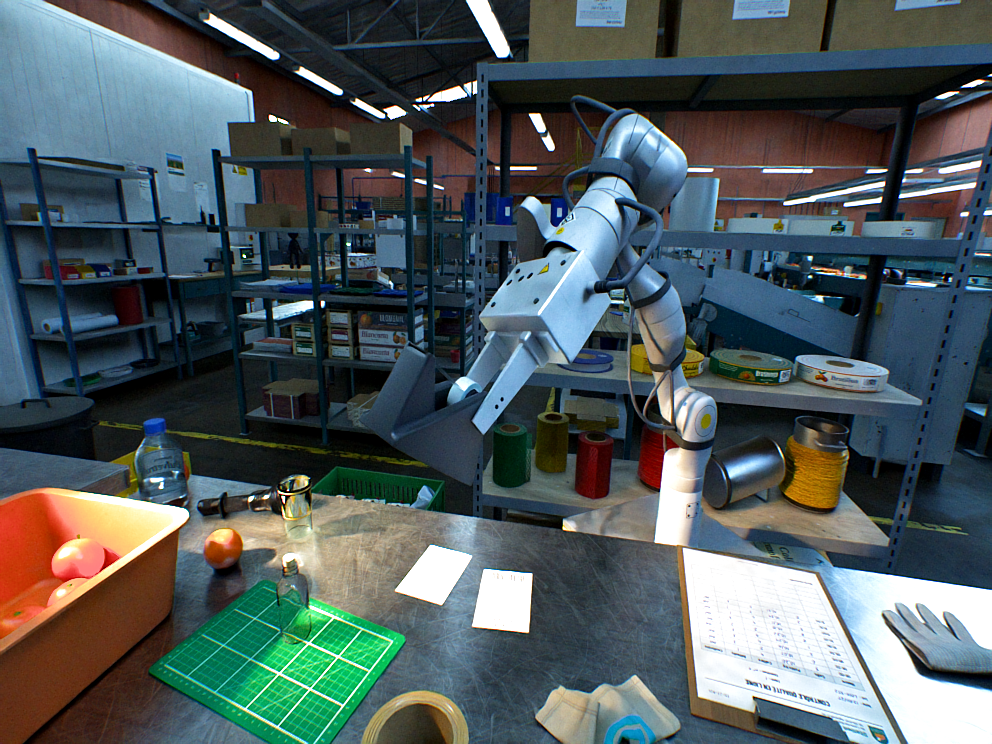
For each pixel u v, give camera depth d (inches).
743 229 60.21
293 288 136.32
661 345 37.73
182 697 21.62
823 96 66.54
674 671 23.68
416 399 15.30
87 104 174.39
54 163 149.22
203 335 223.95
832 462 67.35
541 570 30.73
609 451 71.10
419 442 15.62
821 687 22.80
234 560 29.64
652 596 28.68
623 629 26.20
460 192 772.18
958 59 49.94
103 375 176.76
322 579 29.29
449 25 449.80
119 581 22.41
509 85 66.29
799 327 171.27
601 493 72.01
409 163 119.46
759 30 53.85
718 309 175.55
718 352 71.44
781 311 173.62
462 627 26.06
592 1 56.46
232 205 247.07
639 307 36.78
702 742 20.34
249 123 128.99
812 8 52.52
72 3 285.55
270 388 148.95
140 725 20.37
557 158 731.10
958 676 23.90
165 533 24.29
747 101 69.16
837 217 515.40
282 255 469.57
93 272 164.14
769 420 172.76
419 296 137.02
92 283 179.92
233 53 397.42
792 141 663.53
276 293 136.66
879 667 24.22
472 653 24.44
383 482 94.89
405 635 25.41
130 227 174.63
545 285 18.73
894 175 67.67
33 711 19.59
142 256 199.18
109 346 187.88
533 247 21.82
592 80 63.03
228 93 239.24
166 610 25.72
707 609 27.47
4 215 150.56
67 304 171.88
